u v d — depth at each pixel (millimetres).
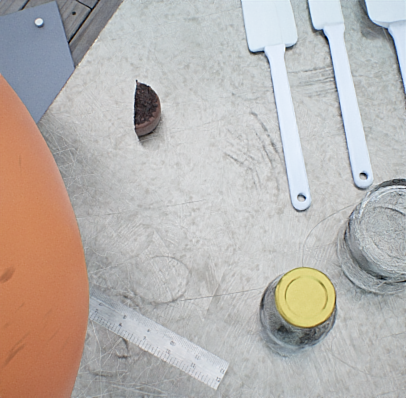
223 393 653
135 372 661
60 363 168
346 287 676
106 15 1740
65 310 161
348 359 658
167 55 750
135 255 692
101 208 706
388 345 660
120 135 727
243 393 653
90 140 726
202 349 664
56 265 153
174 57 749
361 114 724
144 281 684
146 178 713
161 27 759
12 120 152
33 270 146
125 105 736
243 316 672
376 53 743
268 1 752
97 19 1737
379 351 659
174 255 690
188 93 737
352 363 657
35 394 162
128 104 736
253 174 711
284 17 748
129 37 757
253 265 685
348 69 728
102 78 745
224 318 672
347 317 669
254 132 723
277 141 719
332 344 662
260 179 709
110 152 722
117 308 677
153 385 657
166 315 675
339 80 725
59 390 176
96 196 709
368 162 702
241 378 656
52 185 156
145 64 748
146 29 759
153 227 699
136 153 721
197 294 679
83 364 665
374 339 662
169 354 663
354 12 757
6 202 139
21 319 147
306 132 721
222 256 689
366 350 660
